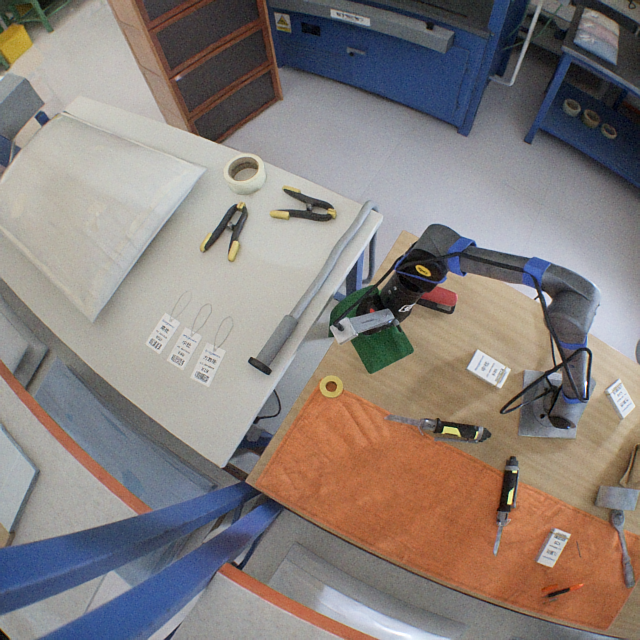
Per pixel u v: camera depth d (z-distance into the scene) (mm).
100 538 317
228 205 1019
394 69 1824
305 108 2142
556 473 808
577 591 701
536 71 2270
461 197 1930
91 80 2393
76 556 260
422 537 779
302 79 2228
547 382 821
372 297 788
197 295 943
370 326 737
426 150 2025
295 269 957
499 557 752
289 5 1591
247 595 400
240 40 1601
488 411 862
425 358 905
